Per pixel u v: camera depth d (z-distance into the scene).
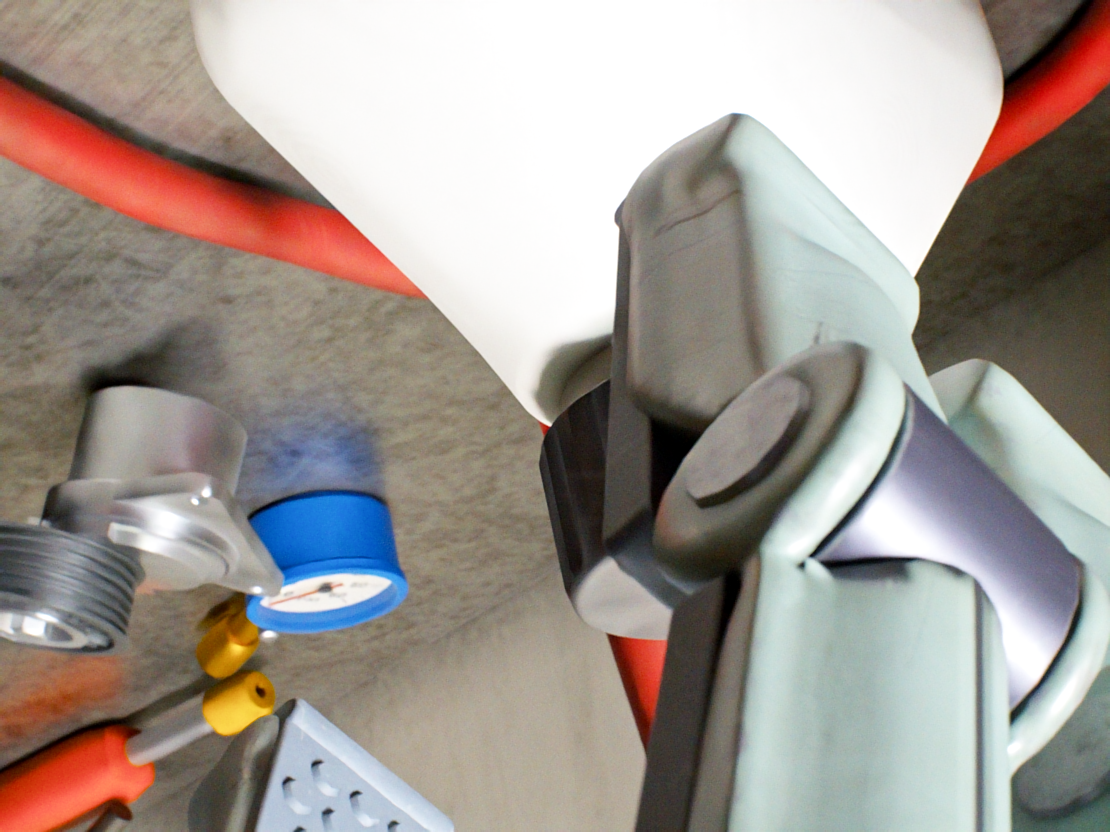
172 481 0.596
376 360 0.666
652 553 0.112
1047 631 0.103
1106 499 0.154
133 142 0.534
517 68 0.217
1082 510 0.142
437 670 0.907
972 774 0.089
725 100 0.223
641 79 0.218
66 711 0.897
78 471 0.626
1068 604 0.104
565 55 0.216
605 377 0.228
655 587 0.113
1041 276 0.702
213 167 0.552
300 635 0.867
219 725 0.873
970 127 0.261
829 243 0.142
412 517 0.781
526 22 0.215
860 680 0.091
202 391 0.662
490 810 0.870
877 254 0.147
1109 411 0.683
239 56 0.230
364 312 0.637
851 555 0.099
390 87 0.224
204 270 0.597
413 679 0.918
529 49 0.216
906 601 0.096
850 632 0.094
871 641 0.094
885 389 0.101
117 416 0.626
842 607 0.096
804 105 0.228
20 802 0.931
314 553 0.732
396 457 0.732
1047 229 0.672
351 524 0.741
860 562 0.099
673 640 0.098
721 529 0.101
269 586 0.663
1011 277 0.698
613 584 0.226
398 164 0.228
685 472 0.108
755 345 0.117
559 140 0.219
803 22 0.230
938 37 0.255
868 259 0.146
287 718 0.175
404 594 0.761
